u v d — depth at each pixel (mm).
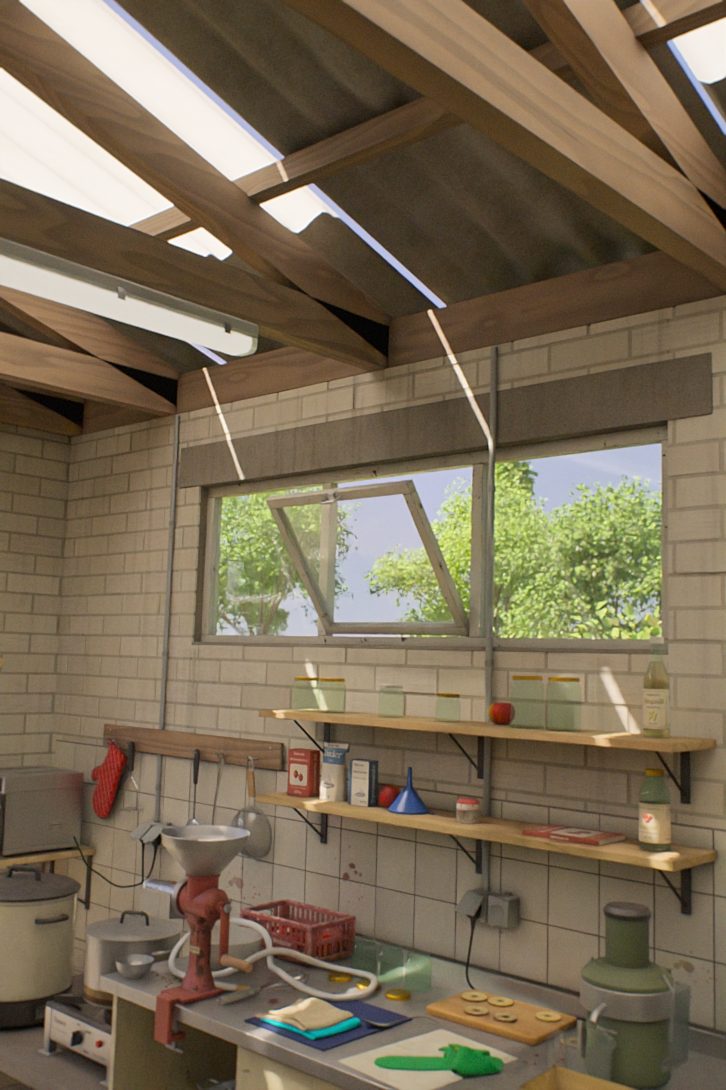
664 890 2586
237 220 2961
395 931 3135
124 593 4265
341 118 2758
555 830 2655
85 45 2696
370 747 3289
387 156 2870
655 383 2750
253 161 3032
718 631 2571
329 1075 2307
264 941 3150
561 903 2773
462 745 3055
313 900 3373
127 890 4029
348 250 3327
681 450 2685
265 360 3823
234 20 2514
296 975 2958
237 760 3661
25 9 2500
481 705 3022
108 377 3927
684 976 2531
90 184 3284
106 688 4277
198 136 2938
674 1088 2242
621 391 2815
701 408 2656
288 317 3089
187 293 2815
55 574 4551
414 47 1634
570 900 2757
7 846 3938
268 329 3040
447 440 3202
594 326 2899
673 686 2638
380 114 2692
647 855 2407
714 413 2637
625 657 2733
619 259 3062
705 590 2605
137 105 2727
